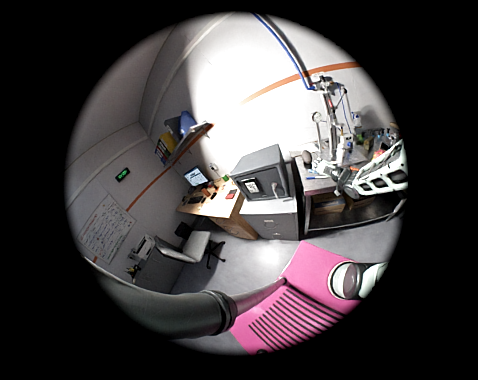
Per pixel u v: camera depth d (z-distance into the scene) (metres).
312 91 0.406
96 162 0.554
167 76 0.537
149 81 0.584
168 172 1.848
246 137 0.967
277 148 0.609
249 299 0.074
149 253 0.907
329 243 0.591
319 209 0.699
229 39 0.239
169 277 0.965
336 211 0.619
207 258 1.261
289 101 0.558
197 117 0.950
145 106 0.935
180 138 0.964
